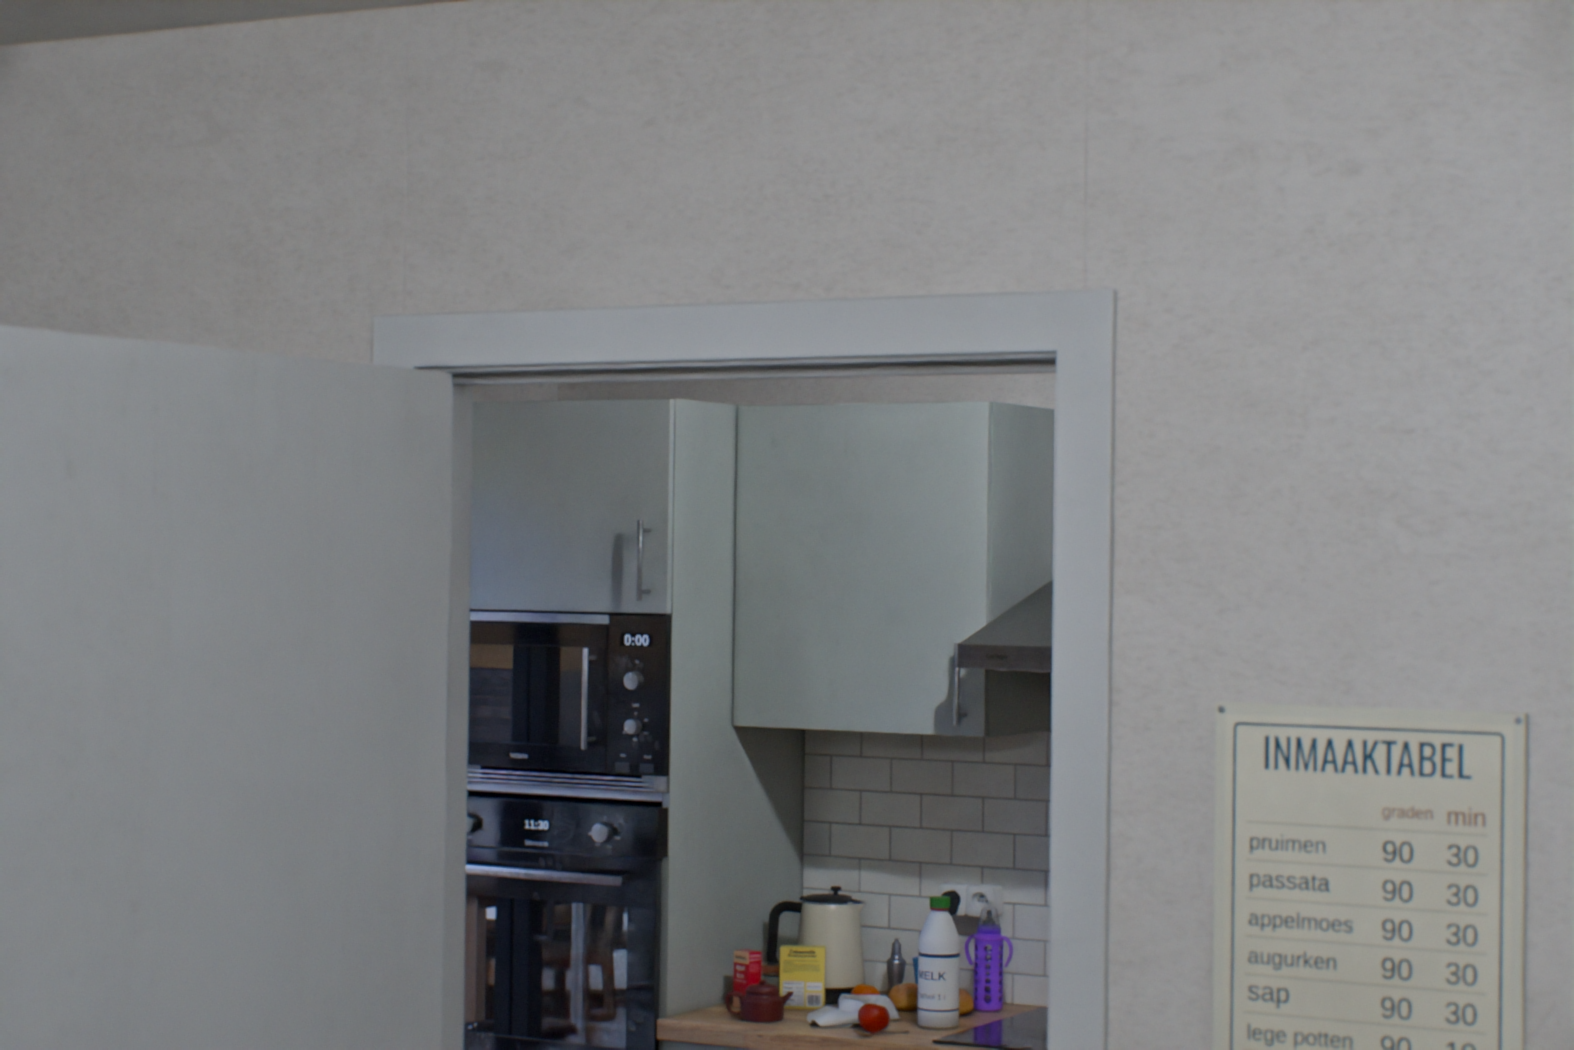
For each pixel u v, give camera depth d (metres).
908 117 3.265
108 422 3.021
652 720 6.111
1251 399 3.064
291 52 3.688
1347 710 2.995
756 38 3.362
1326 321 3.027
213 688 3.167
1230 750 3.055
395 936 3.452
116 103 3.826
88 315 3.843
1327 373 3.025
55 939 2.957
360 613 3.391
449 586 3.607
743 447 6.325
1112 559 3.132
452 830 3.615
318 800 3.325
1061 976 3.141
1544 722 2.910
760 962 6.230
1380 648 2.992
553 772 6.635
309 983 3.313
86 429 2.993
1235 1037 3.046
